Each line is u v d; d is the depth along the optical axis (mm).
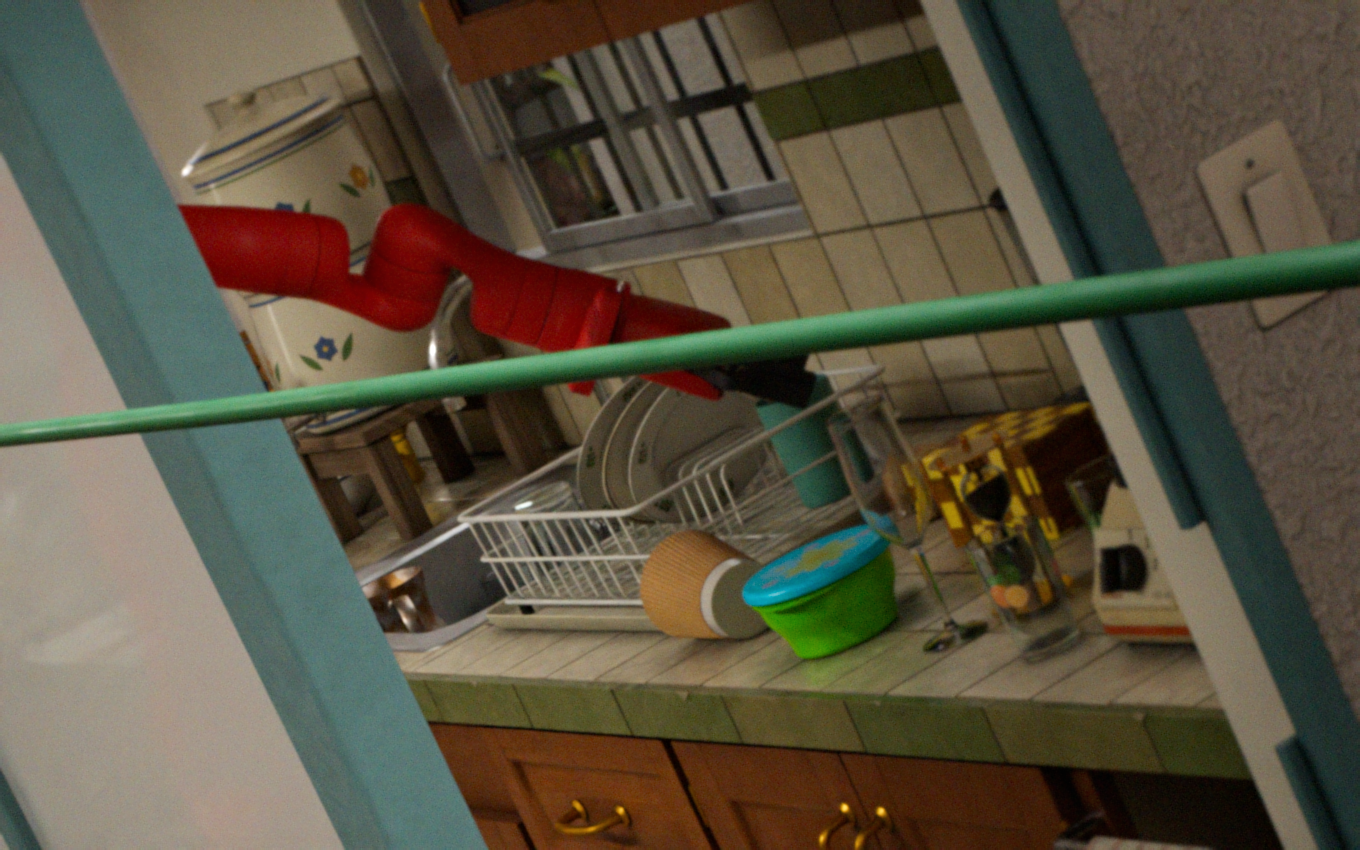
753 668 3570
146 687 1492
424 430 5172
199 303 1269
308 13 5050
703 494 4104
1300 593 2578
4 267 1384
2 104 1259
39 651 1589
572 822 4069
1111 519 3056
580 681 3831
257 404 575
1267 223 2537
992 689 3166
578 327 3270
